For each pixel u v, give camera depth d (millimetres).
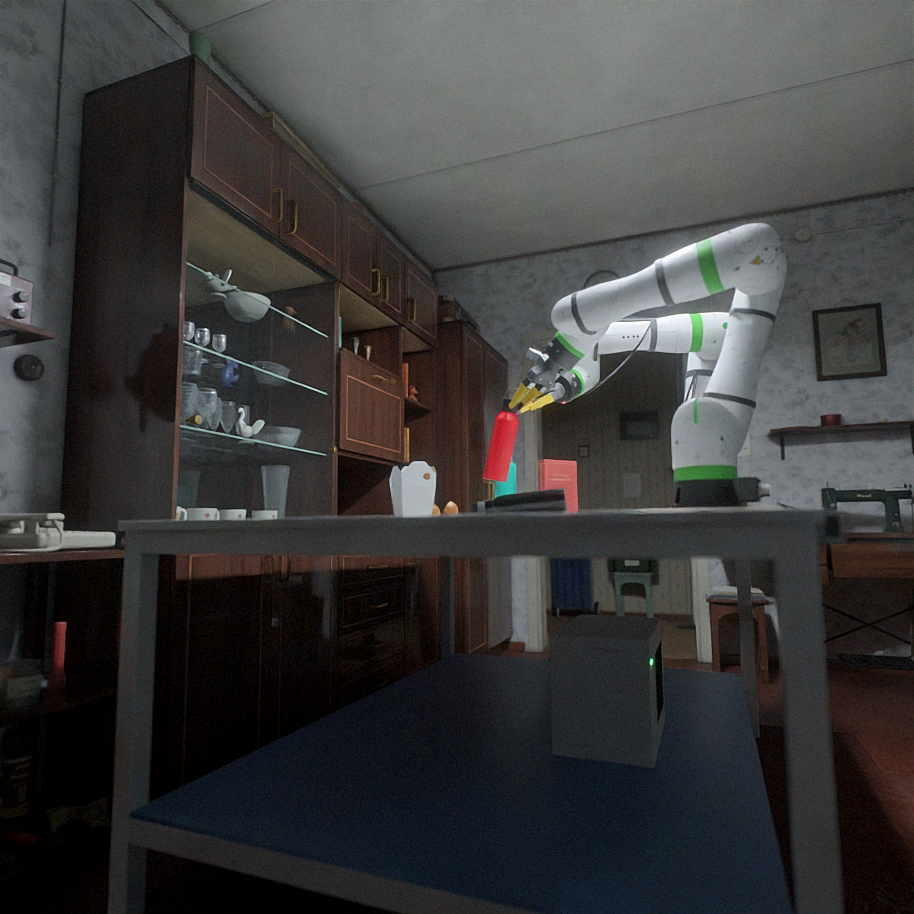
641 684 1465
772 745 2236
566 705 1527
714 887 958
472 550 1008
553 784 1350
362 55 2491
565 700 1529
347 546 1099
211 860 1149
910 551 2903
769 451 3636
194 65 1756
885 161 3247
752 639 2310
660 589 5389
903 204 3509
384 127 2937
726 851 1065
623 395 5662
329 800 1280
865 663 2985
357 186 3438
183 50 2325
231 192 1875
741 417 1509
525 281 4286
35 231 1756
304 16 2300
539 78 2627
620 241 4073
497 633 3735
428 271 4498
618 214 3771
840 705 2746
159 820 1205
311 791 1325
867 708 2697
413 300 3036
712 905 913
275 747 1598
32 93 1767
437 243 4131
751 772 1407
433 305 3364
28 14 1767
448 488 3341
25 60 1752
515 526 975
